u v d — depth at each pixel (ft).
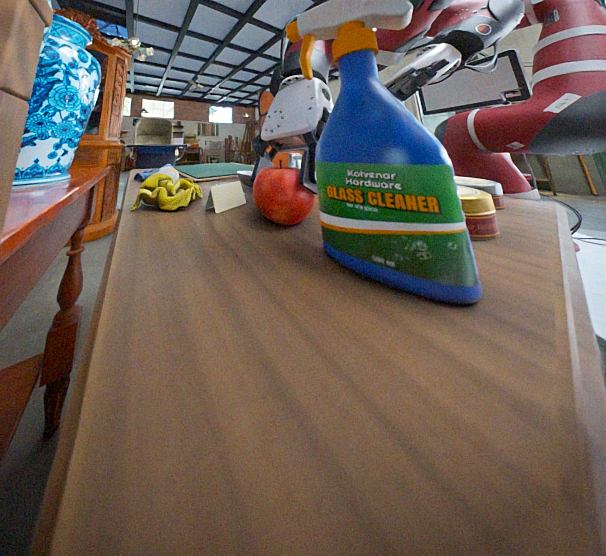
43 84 1.139
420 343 0.252
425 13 0.845
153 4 10.321
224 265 0.428
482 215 0.529
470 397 0.197
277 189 0.622
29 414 1.836
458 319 0.285
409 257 0.336
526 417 0.182
